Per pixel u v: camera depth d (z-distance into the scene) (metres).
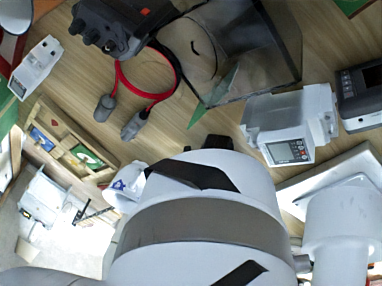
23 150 2.838
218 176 0.102
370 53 0.197
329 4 0.180
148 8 0.201
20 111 0.486
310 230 0.319
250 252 0.077
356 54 0.204
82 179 0.593
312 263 0.535
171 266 0.071
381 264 0.533
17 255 2.536
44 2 0.186
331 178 0.319
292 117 0.231
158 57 0.283
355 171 0.294
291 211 0.409
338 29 0.194
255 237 0.083
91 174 0.548
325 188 0.334
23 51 0.332
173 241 0.080
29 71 0.287
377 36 0.181
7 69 0.360
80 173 0.596
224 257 0.073
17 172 2.755
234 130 0.335
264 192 0.123
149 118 0.368
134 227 0.093
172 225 0.085
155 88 0.321
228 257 0.073
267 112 0.253
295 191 0.364
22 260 2.556
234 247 0.077
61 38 0.296
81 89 0.365
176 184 0.123
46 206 2.708
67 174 2.809
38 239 2.816
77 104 0.397
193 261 0.071
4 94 0.385
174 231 0.082
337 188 0.318
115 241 0.543
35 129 0.483
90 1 0.170
